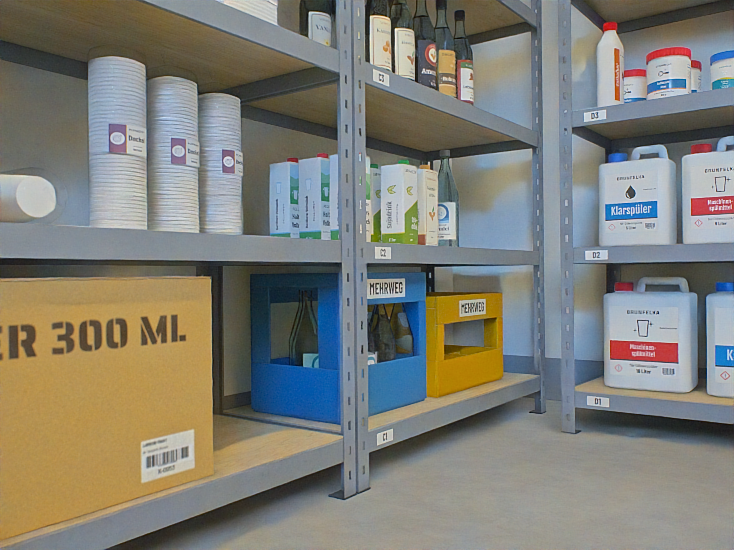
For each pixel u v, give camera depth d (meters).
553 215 2.404
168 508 1.029
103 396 0.973
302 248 1.275
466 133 2.136
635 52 2.235
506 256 1.987
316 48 1.312
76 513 0.939
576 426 1.997
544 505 1.322
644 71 1.993
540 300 2.180
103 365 0.974
